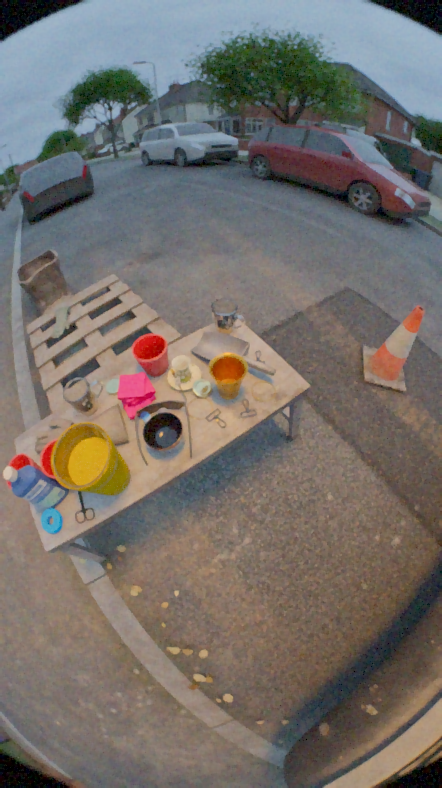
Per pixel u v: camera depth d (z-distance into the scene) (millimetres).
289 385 758
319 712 455
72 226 3112
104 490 507
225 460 1155
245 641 722
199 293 1807
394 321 1652
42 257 1647
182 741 365
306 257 2111
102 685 541
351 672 573
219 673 634
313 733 225
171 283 1897
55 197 3603
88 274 2101
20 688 373
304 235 2403
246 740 375
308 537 956
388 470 1086
